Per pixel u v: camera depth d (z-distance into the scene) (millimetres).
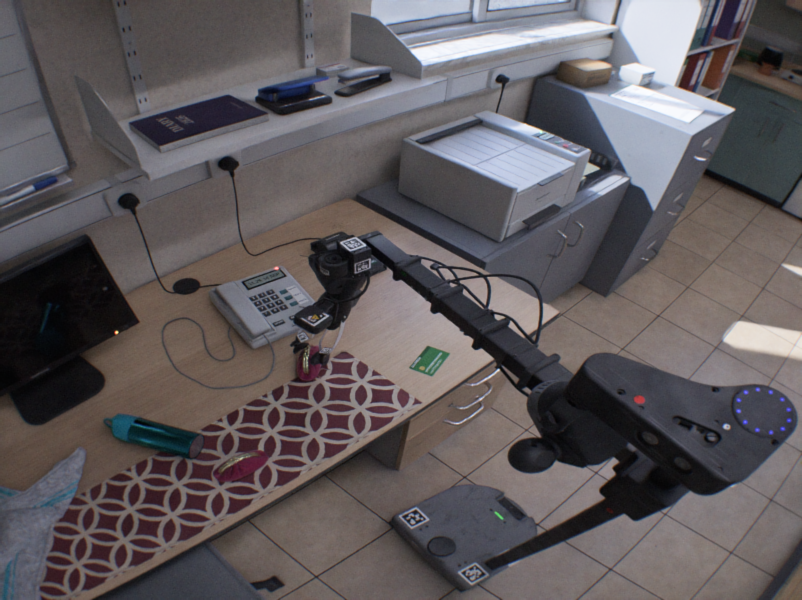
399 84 1180
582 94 1854
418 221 1627
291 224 1595
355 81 1114
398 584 1407
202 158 932
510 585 1405
